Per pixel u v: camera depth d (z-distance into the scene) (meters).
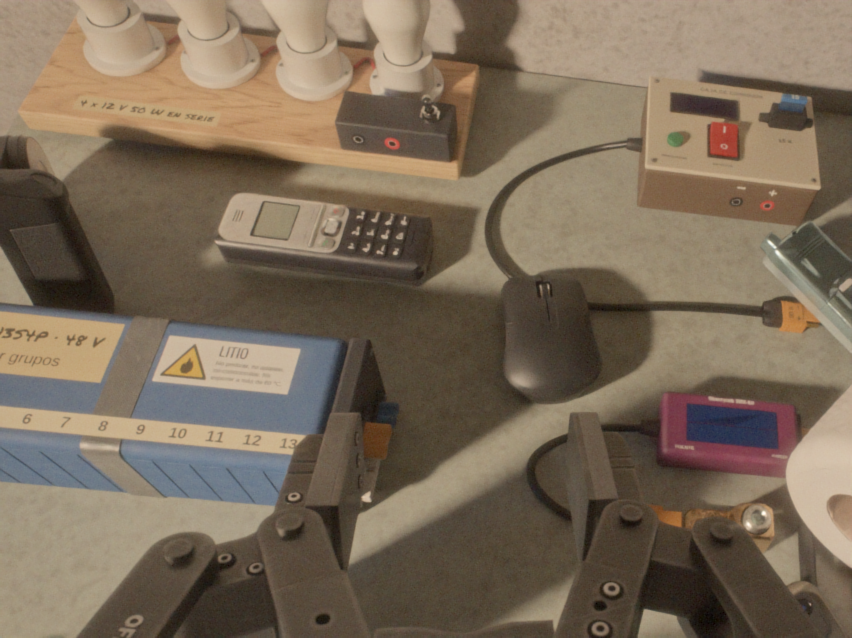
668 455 0.485
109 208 0.553
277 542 0.149
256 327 0.520
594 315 0.556
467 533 0.469
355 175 0.593
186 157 0.583
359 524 0.464
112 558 0.439
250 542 0.155
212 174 0.578
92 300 0.488
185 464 0.405
